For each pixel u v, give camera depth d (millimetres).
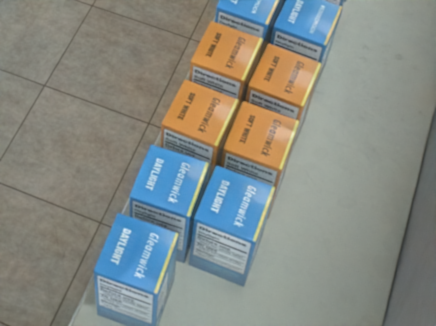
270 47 983
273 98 948
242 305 911
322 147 1033
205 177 894
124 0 2638
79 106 2395
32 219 2180
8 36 2540
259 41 988
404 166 1020
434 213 809
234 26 1031
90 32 2557
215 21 1039
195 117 922
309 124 1053
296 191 996
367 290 924
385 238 962
